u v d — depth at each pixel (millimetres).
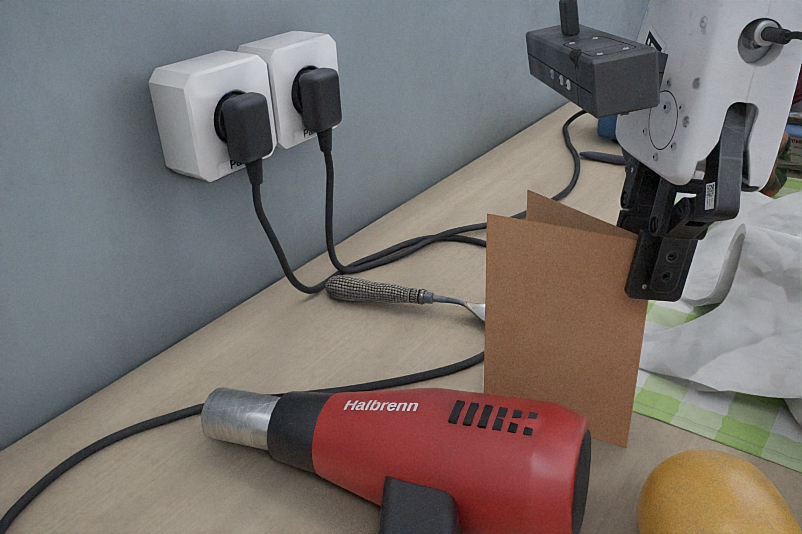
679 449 472
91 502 454
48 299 505
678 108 350
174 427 512
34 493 456
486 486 375
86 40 480
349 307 643
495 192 854
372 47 728
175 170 560
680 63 349
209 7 554
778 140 342
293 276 614
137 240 554
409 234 766
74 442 503
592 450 475
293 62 584
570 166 917
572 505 371
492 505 375
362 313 634
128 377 566
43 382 519
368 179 779
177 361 582
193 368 573
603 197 828
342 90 706
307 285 681
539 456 370
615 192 839
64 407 538
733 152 341
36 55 456
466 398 411
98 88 496
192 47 551
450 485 384
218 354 588
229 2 568
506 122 1011
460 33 855
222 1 563
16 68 448
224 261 635
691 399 514
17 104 454
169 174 563
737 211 341
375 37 728
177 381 559
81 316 530
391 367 563
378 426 412
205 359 583
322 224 734
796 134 845
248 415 463
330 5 663
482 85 930
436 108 854
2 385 493
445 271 693
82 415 528
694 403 510
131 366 580
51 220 492
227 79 533
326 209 649
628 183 422
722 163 340
